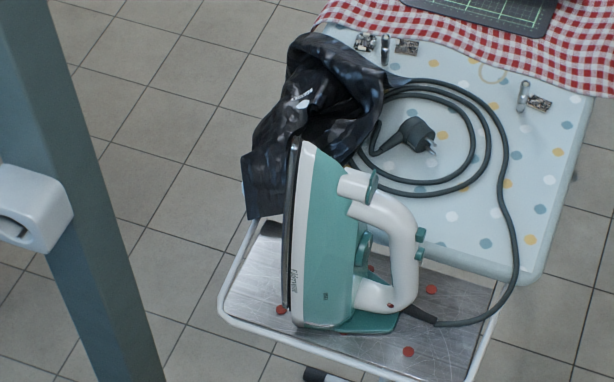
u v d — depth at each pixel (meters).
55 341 2.153
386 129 1.343
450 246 1.228
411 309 1.163
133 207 2.362
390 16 1.471
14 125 0.872
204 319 2.177
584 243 2.278
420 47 1.433
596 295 2.196
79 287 1.087
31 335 2.163
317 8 2.758
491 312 1.168
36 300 2.215
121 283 1.123
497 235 1.236
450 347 1.168
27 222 0.902
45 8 0.817
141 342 1.235
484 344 1.170
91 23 2.737
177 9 2.765
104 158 2.453
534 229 1.241
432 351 1.166
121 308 1.144
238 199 2.370
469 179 1.281
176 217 2.342
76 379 2.099
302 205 1.031
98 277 1.060
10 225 0.946
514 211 1.258
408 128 1.300
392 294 1.141
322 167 1.003
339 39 1.446
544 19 1.457
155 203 2.368
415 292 1.125
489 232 1.239
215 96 2.570
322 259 1.076
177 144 2.476
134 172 2.425
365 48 1.427
